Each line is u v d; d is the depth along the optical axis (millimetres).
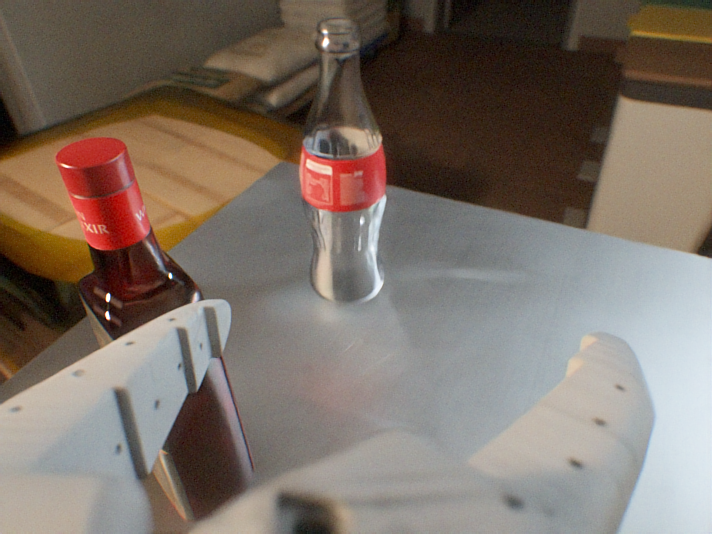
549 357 328
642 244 416
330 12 2911
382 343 339
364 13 3117
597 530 54
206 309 105
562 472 60
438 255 409
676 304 363
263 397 308
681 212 1611
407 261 404
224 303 111
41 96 1955
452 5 3950
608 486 59
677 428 288
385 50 3674
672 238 1672
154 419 85
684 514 252
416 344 338
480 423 292
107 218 165
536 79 3203
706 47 1572
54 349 339
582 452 63
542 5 4553
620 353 86
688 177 1541
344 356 331
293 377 319
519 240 422
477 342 339
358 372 321
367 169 305
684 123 1459
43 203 1240
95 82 2140
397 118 2794
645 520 250
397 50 3670
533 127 2686
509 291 376
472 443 283
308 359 330
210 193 1254
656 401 302
